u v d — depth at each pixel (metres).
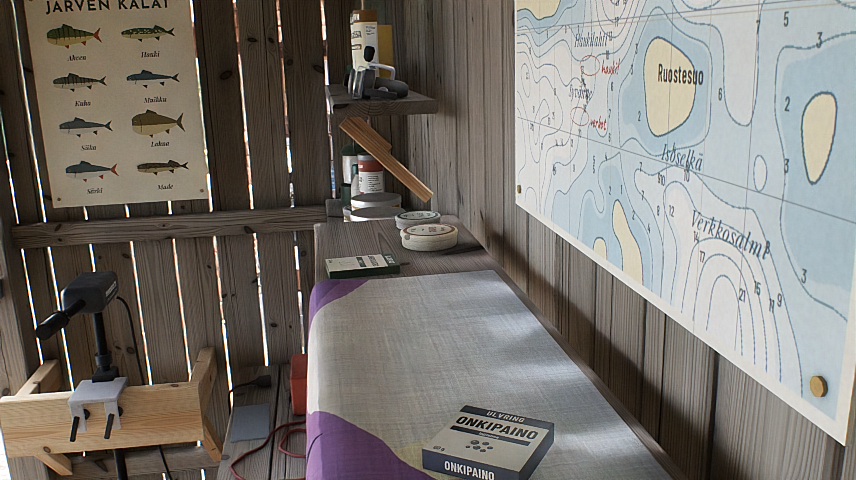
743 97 0.386
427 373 0.649
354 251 1.062
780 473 0.455
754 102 0.376
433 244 1.046
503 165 1.107
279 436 1.961
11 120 2.168
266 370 2.378
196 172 2.240
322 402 0.595
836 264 0.322
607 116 0.571
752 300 0.390
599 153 0.593
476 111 1.262
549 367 0.652
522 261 1.032
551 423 0.522
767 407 0.465
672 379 0.596
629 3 0.516
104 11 2.094
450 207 1.582
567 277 0.843
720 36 0.403
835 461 0.409
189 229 2.280
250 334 2.434
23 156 2.197
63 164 2.176
